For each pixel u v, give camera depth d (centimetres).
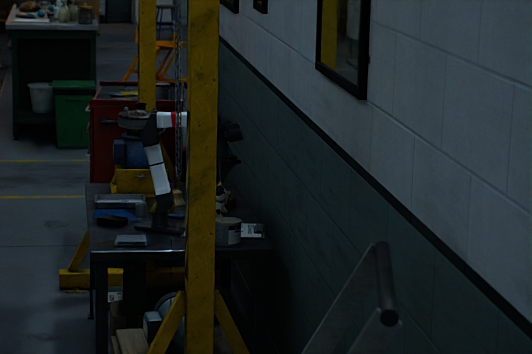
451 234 286.7
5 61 1410.9
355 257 381.7
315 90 440.5
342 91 397.8
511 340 248.6
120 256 475.9
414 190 316.8
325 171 424.6
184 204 548.2
